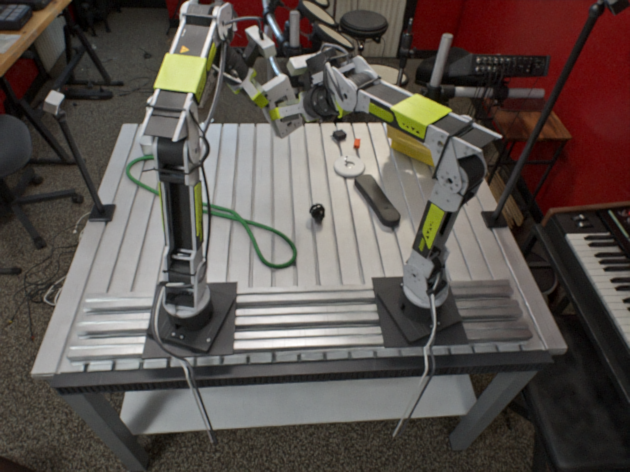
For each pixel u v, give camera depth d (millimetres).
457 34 3475
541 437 1236
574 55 928
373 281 1079
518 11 2589
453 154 698
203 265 903
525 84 2523
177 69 751
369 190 1330
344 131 1530
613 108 1864
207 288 944
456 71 1875
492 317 1048
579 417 1255
